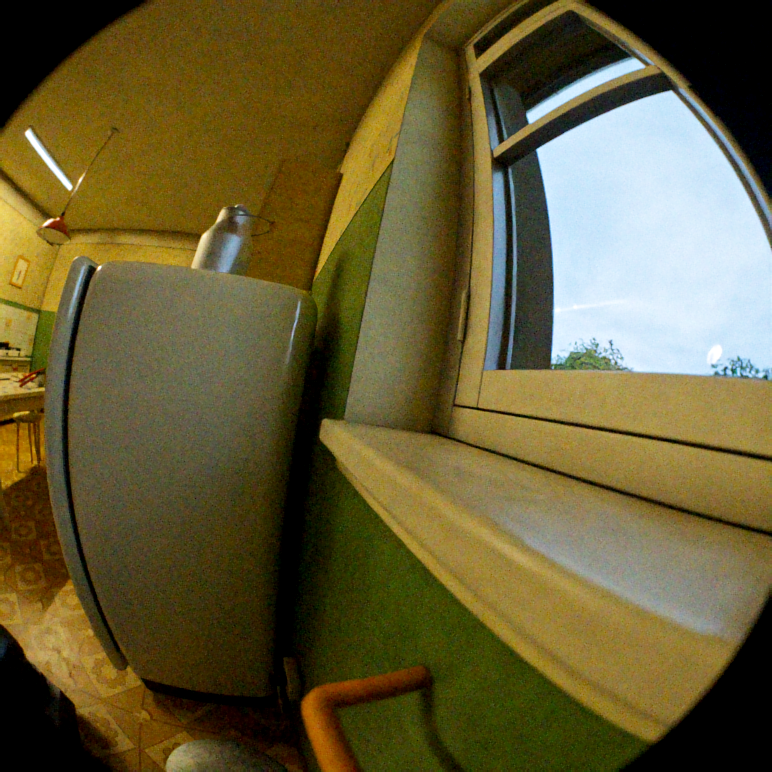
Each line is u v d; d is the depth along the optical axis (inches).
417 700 4.31
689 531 2.26
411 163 14.30
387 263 14.26
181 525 15.83
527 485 5.81
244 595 17.57
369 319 14.16
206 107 36.60
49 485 11.37
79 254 85.18
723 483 2.34
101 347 13.13
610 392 6.46
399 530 7.45
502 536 3.12
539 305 18.84
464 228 14.87
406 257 14.62
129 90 18.75
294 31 17.86
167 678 14.28
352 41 21.71
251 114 42.75
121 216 82.77
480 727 2.44
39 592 14.03
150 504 14.98
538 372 9.41
